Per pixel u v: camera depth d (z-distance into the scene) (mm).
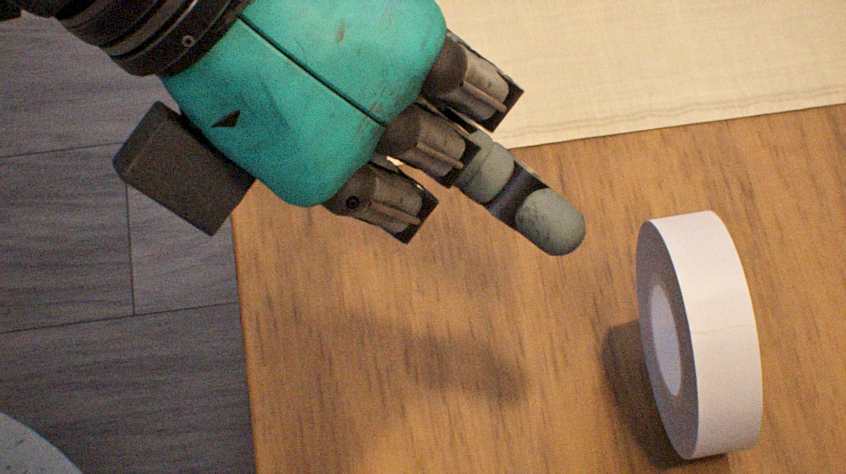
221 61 470
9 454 1419
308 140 473
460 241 646
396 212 511
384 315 628
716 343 543
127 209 1612
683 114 676
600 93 682
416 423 604
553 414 605
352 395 610
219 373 1514
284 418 606
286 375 615
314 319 628
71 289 1564
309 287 635
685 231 561
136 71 480
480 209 653
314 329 625
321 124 472
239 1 467
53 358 1525
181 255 1583
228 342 1532
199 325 1542
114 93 1688
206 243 1590
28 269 1576
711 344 543
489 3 709
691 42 696
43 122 1669
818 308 628
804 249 642
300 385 613
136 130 504
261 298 633
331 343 622
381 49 471
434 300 632
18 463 1414
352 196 488
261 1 467
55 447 1423
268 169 484
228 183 504
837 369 614
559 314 628
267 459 597
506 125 674
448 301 631
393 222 520
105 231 1598
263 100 470
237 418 1490
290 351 620
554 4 708
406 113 487
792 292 632
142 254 1584
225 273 1571
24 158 1645
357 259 642
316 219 652
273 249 645
